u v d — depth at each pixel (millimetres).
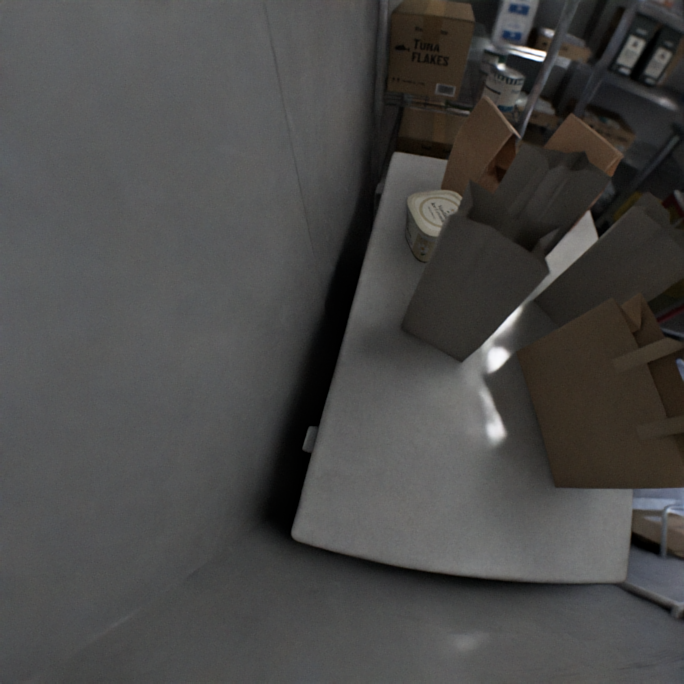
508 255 282
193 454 255
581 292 432
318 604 280
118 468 160
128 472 170
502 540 367
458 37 515
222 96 181
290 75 266
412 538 379
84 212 112
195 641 166
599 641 211
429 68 605
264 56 210
